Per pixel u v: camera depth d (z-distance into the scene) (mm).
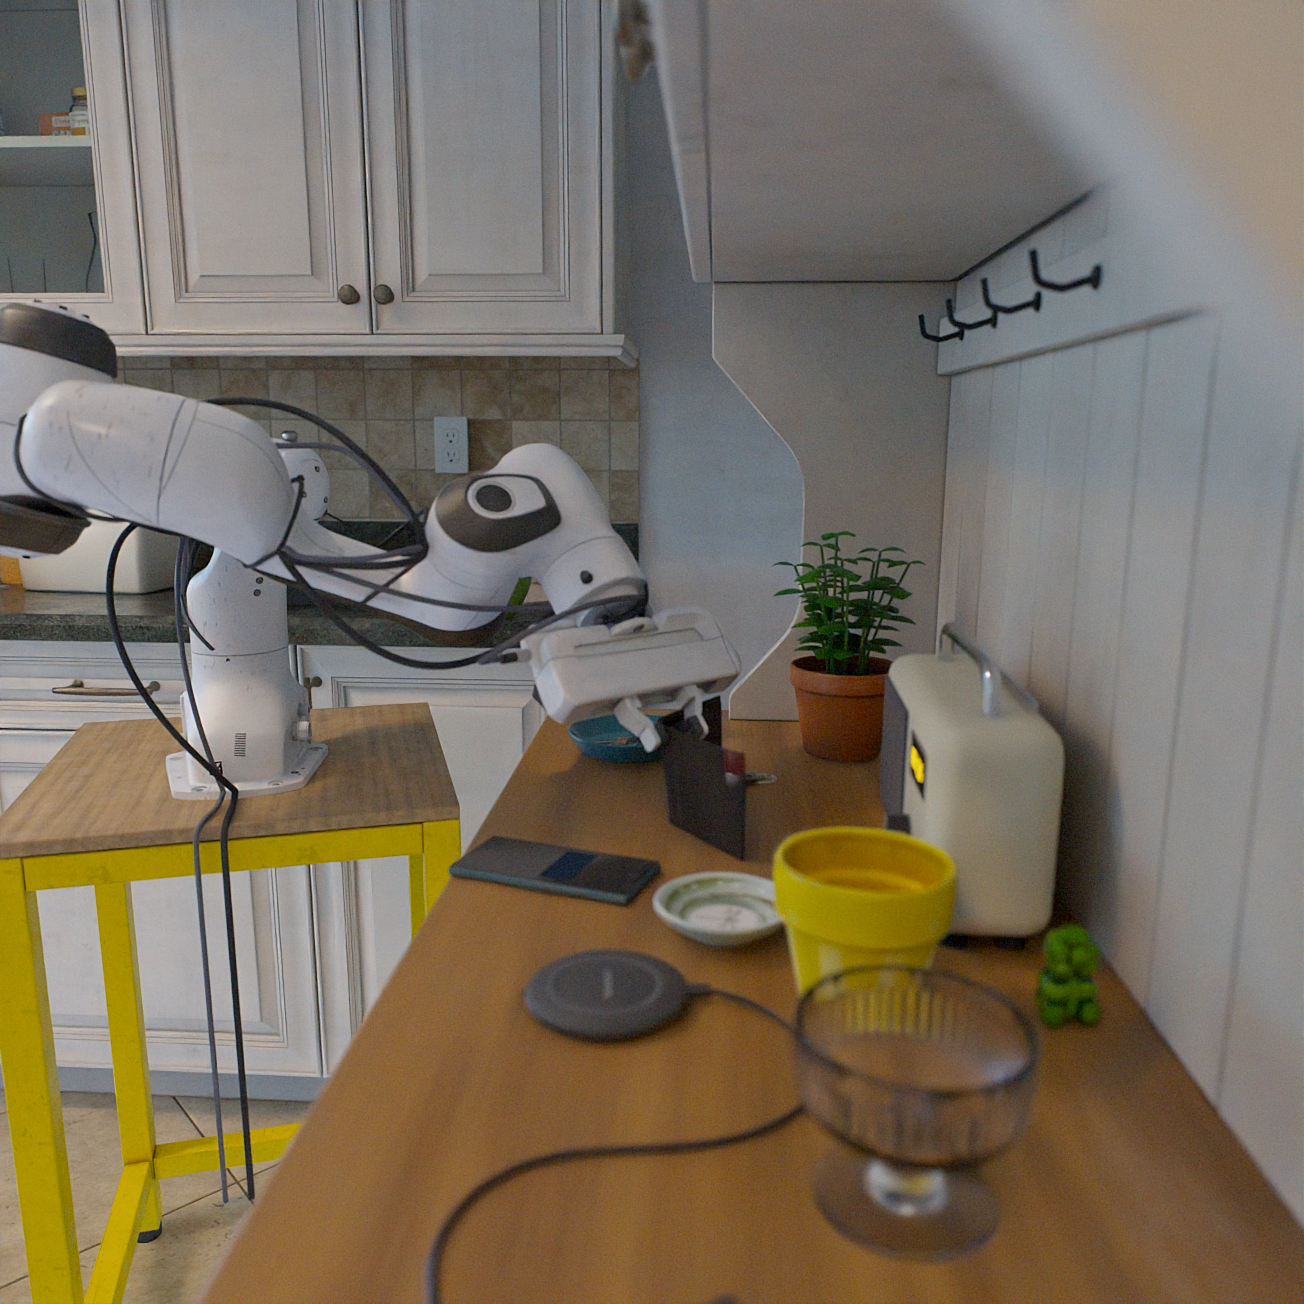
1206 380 572
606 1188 492
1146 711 644
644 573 2292
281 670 1290
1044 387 856
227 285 1895
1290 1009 479
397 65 1799
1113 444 705
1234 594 537
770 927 703
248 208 1859
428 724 1493
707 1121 540
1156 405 637
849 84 518
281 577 975
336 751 1366
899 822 766
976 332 1017
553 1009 622
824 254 1010
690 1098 558
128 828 1098
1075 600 774
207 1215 1686
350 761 1324
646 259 2165
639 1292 432
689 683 960
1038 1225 470
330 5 1786
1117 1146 522
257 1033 1876
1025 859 690
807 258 1034
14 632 1712
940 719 713
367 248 1861
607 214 1823
